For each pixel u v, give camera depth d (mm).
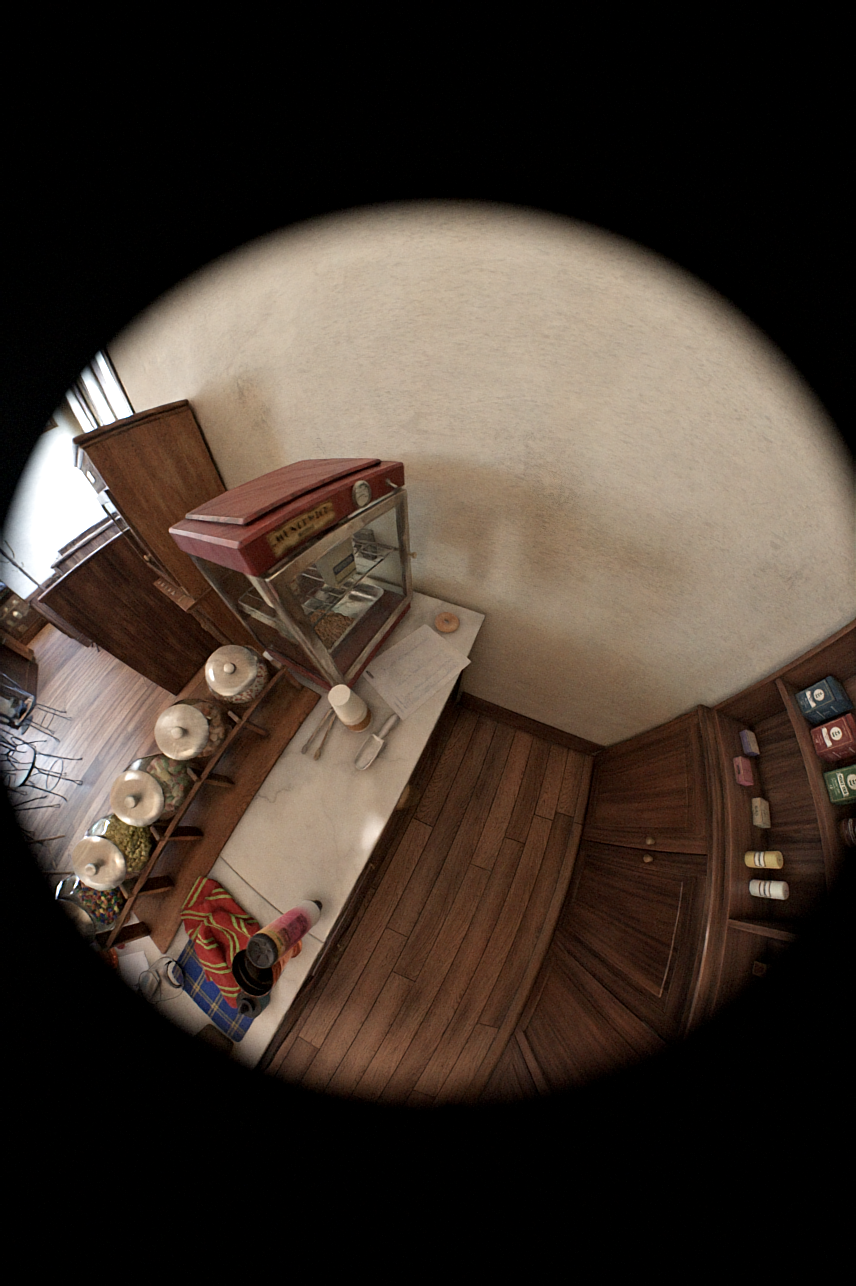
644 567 476
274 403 459
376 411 437
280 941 184
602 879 714
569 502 457
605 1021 250
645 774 818
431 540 708
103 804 795
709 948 208
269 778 480
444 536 678
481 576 740
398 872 984
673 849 499
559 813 1179
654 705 805
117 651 909
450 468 507
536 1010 454
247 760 486
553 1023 356
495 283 168
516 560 642
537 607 737
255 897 315
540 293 164
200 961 183
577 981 443
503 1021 495
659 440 273
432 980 645
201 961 183
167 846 317
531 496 486
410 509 646
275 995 193
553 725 1297
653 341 156
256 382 405
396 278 183
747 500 243
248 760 487
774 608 326
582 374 251
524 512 525
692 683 632
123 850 212
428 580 850
